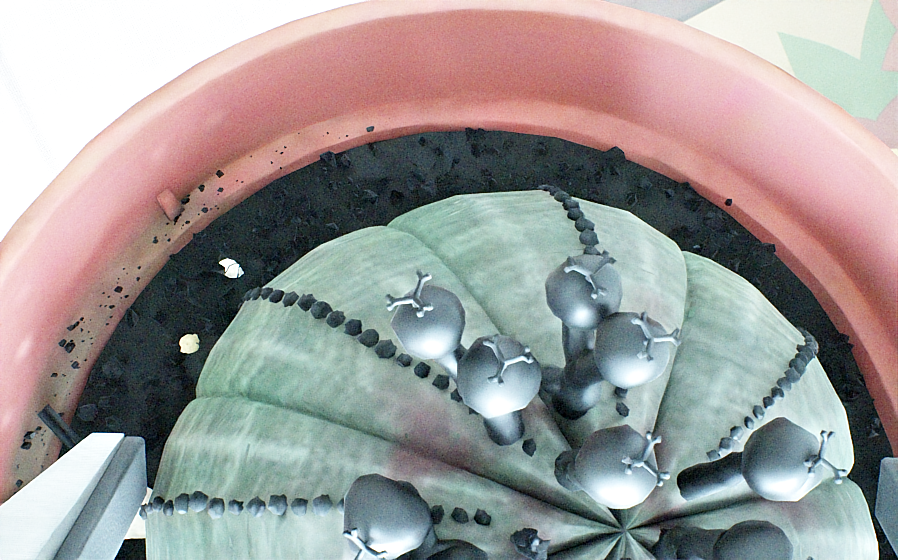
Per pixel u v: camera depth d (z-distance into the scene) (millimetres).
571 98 173
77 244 158
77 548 117
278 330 135
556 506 123
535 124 174
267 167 171
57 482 126
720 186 174
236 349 138
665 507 122
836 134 157
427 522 113
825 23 355
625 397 124
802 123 160
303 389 130
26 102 447
